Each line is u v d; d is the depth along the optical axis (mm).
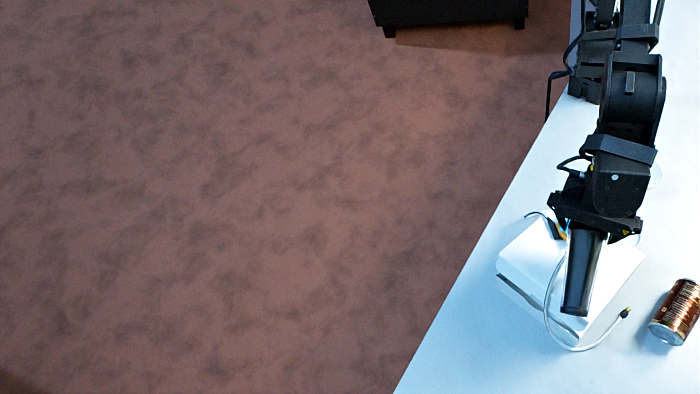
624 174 488
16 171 2015
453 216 1944
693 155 1001
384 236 1911
